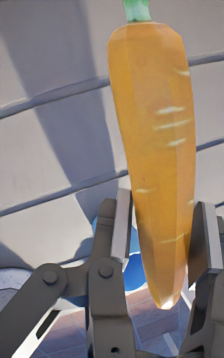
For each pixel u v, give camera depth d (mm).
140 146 104
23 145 322
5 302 362
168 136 101
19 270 405
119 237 112
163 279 131
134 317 1603
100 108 329
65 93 310
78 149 346
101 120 337
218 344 80
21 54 271
